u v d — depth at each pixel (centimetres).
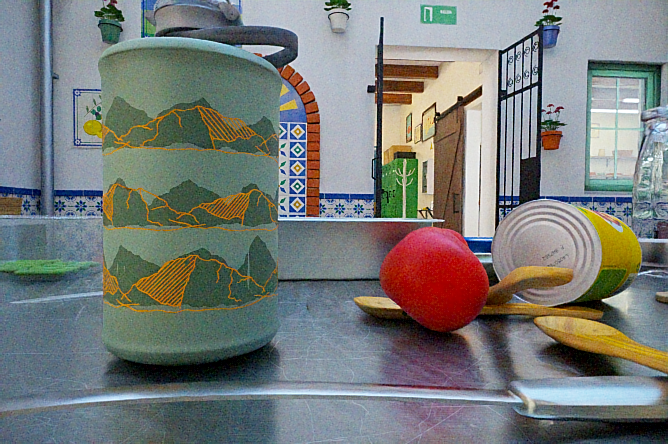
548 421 15.0
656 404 14.2
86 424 14.5
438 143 565.3
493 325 27.8
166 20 20.8
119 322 19.2
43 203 309.3
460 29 341.9
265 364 20.3
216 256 19.1
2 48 279.3
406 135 760.5
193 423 14.6
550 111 336.2
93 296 31.7
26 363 20.2
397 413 15.5
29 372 19.1
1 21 278.2
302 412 15.5
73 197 321.2
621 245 31.1
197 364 19.7
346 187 338.2
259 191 20.6
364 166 338.9
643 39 354.2
